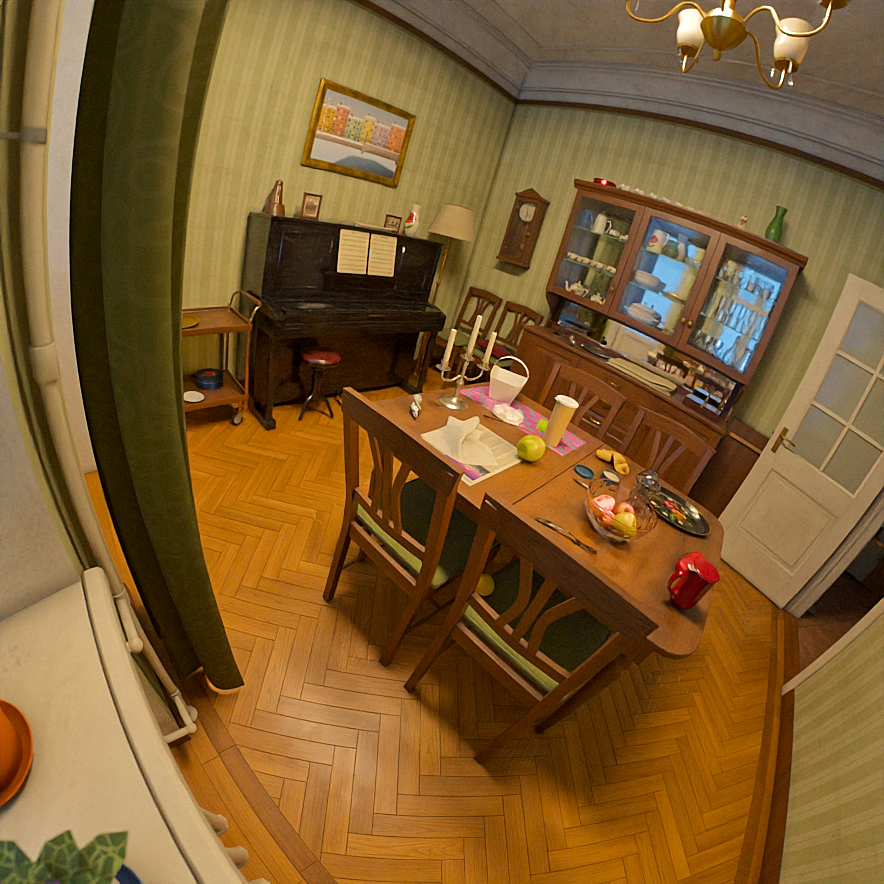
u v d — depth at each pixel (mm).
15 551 332
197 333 1839
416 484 1525
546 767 1044
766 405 2211
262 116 1749
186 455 715
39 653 322
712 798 914
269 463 2129
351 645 1338
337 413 2815
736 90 1596
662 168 2288
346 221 2392
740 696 1356
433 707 1194
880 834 395
